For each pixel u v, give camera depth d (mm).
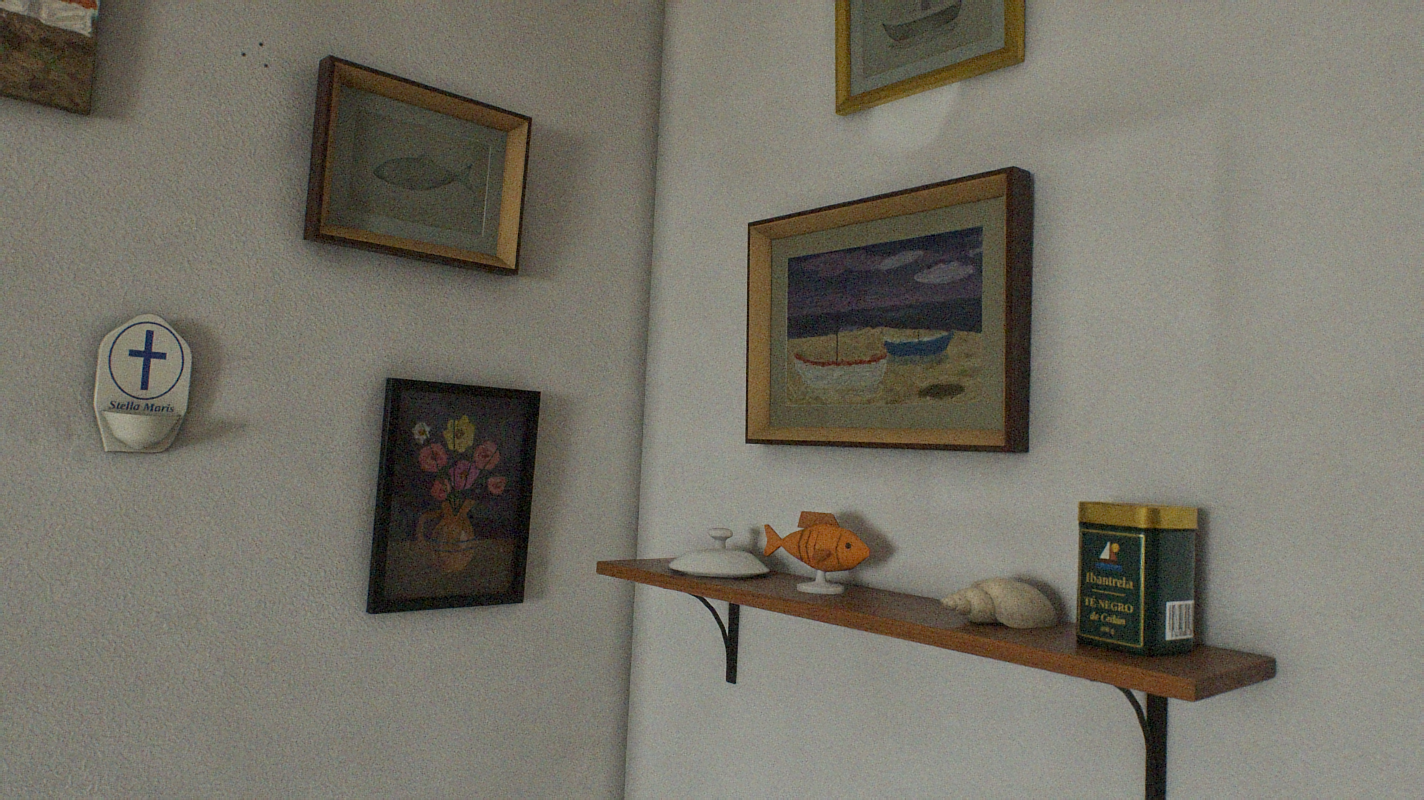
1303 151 854
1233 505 876
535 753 1398
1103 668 781
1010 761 1021
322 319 1201
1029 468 1028
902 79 1183
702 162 1470
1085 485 980
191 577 1102
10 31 979
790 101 1337
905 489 1146
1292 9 869
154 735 1077
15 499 996
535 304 1404
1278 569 845
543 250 1413
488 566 1342
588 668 1460
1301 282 848
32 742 1004
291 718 1174
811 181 1296
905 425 1138
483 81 1351
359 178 1219
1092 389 982
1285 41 872
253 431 1147
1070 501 991
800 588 1109
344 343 1219
